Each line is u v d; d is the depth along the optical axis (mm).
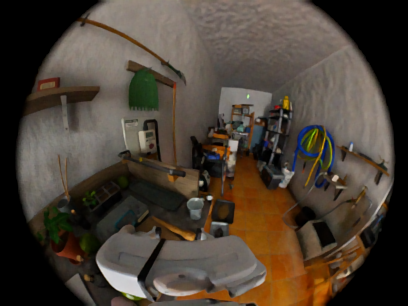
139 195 373
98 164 304
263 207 1239
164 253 70
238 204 1342
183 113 1116
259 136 3347
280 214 1053
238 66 1610
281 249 566
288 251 508
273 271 366
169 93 756
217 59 1443
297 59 624
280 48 599
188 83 1024
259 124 3171
